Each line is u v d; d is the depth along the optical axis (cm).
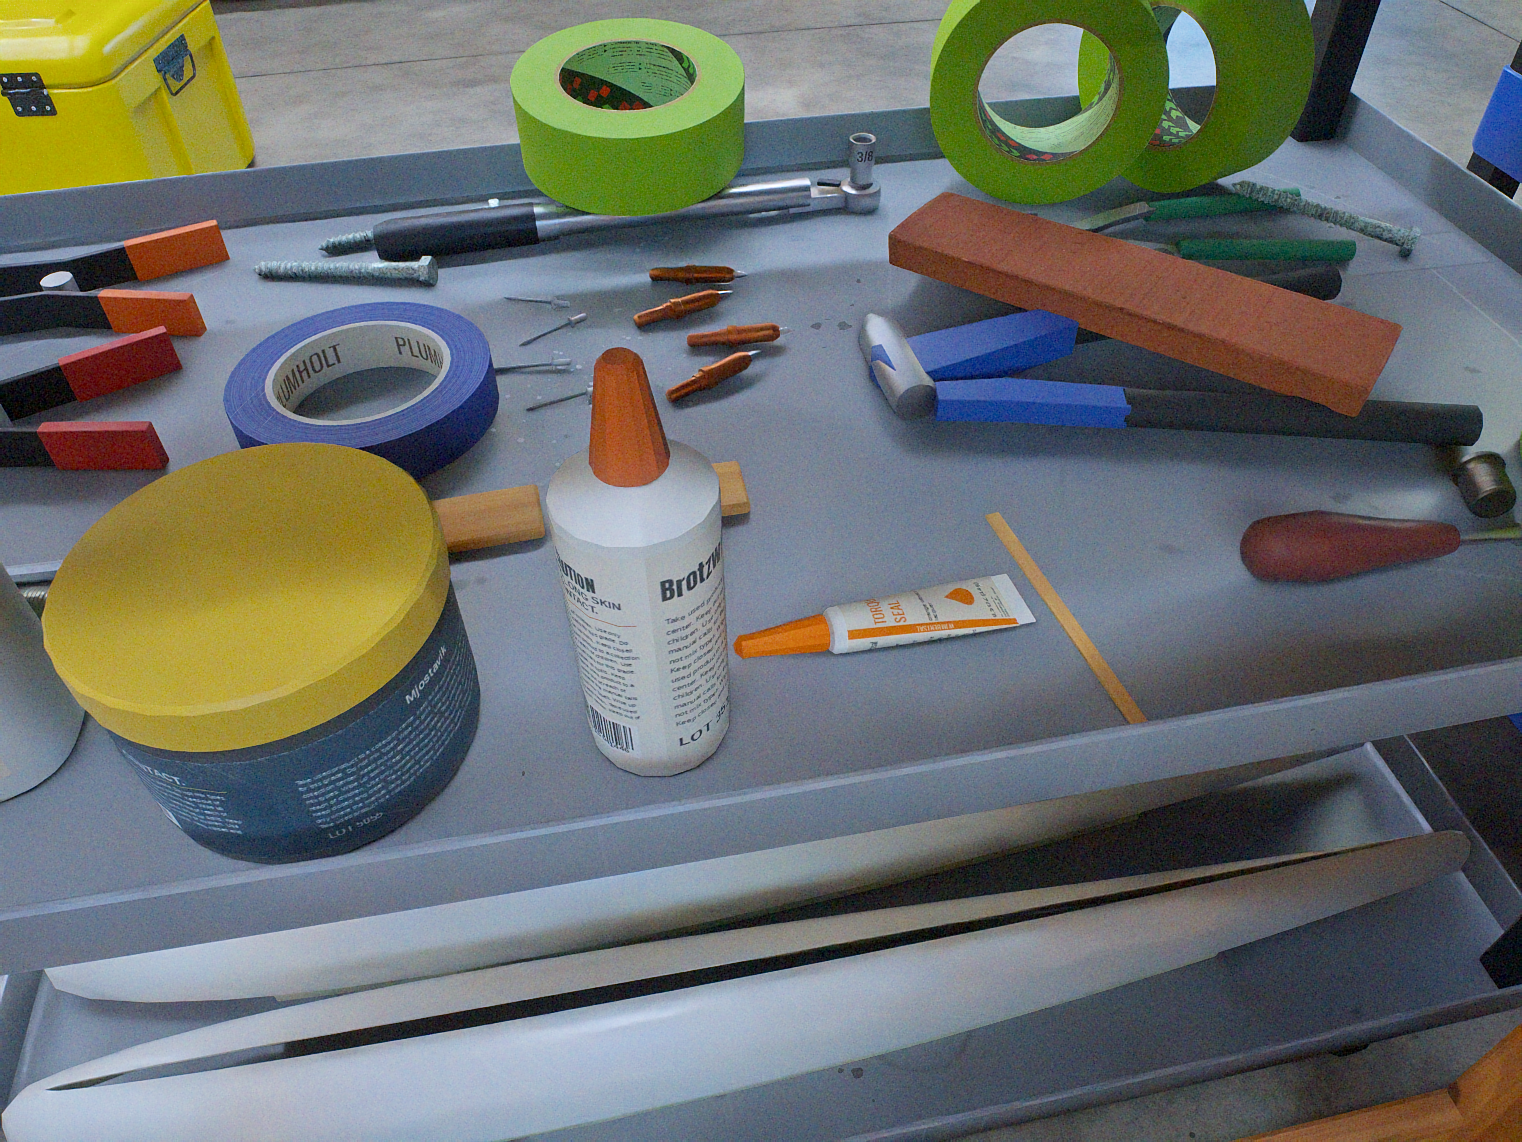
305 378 51.3
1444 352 53.5
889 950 59.0
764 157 68.3
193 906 30.6
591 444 28.8
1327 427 47.3
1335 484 46.4
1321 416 47.2
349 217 64.8
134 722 28.5
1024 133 65.8
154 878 33.5
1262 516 45.0
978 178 64.2
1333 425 47.3
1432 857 64.9
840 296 57.6
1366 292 57.6
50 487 47.1
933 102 61.5
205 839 33.1
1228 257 59.2
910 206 64.9
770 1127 59.0
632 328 55.6
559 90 59.4
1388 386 51.5
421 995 57.8
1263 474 46.9
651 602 30.0
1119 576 42.5
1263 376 48.1
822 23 233.6
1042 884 69.3
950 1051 61.9
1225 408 47.5
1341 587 42.0
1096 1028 62.7
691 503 29.3
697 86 59.9
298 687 28.6
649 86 65.1
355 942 61.6
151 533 32.7
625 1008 56.9
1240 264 59.7
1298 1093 75.9
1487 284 58.2
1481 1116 53.6
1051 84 208.0
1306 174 67.8
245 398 47.6
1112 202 65.1
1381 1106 55.7
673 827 32.3
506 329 55.7
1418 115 197.6
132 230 63.7
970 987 59.3
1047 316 52.4
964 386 48.8
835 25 232.6
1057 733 37.2
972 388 48.7
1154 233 62.3
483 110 201.7
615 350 27.4
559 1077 55.9
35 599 39.8
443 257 61.1
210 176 62.6
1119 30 57.5
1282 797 73.7
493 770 36.4
